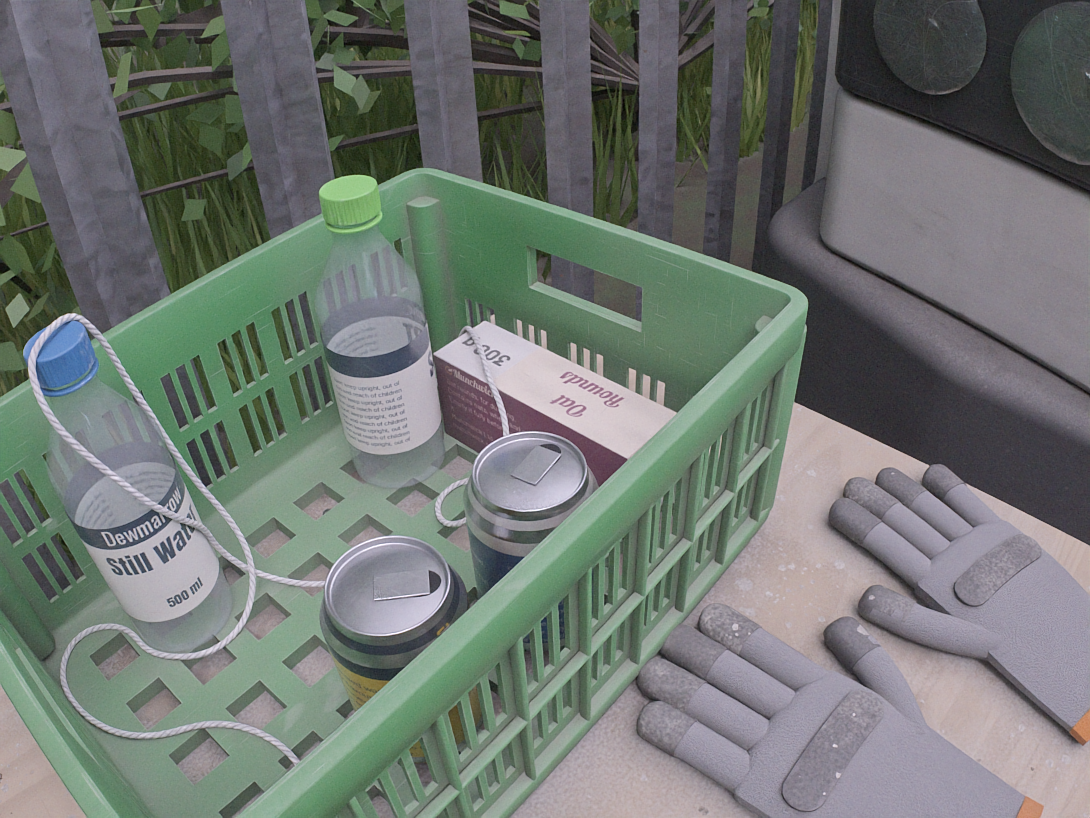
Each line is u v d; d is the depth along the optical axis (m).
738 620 0.450
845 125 0.756
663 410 0.494
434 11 0.612
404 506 0.559
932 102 0.656
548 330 0.569
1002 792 0.354
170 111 2.050
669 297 0.481
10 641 0.339
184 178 2.790
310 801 0.236
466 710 0.308
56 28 0.406
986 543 0.471
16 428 0.401
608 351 0.540
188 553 0.425
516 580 0.292
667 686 0.422
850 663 0.429
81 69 0.426
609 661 0.413
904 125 0.698
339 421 0.605
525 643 0.435
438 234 0.584
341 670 0.352
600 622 0.378
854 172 0.771
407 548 0.366
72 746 0.247
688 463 0.364
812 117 1.222
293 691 0.436
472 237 0.569
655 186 0.946
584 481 0.389
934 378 0.725
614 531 0.330
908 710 0.394
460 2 0.622
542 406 0.503
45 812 0.383
